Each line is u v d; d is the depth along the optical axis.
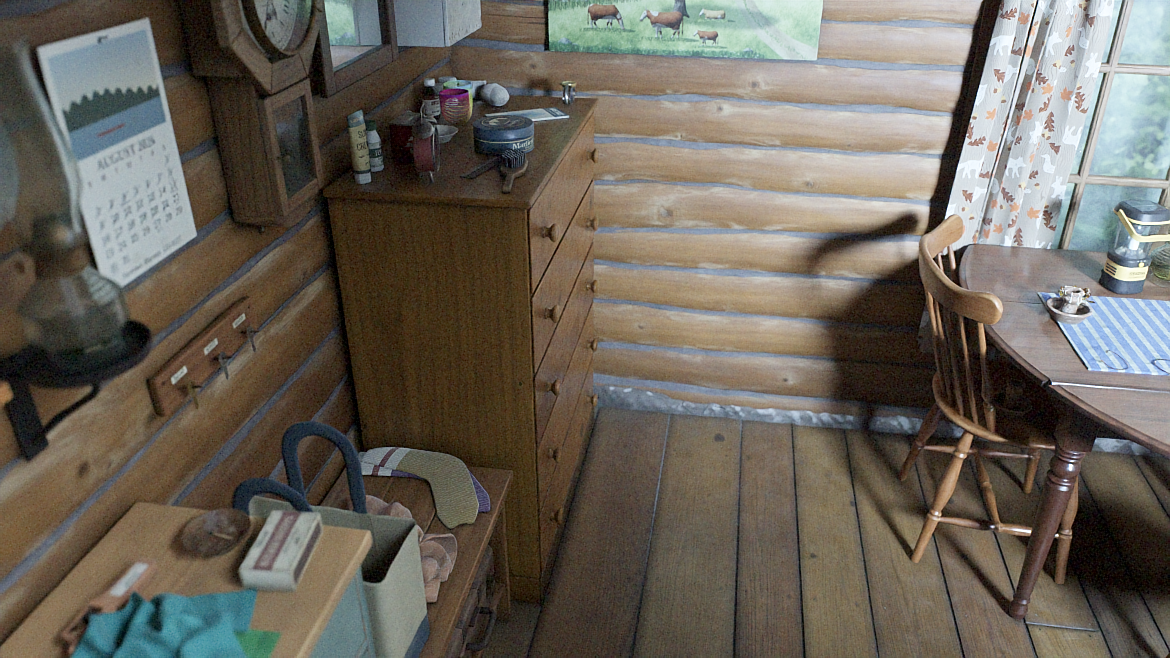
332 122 1.913
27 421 1.107
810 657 2.167
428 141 1.835
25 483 1.124
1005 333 2.093
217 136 1.502
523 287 1.897
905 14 2.400
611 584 2.390
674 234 2.829
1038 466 2.847
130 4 1.246
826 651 2.184
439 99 2.217
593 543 2.533
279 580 1.156
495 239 1.854
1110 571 2.421
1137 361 1.965
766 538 2.551
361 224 1.891
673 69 2.577
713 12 2.461
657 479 2.794
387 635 1.440
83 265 0.985
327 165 1.911
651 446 2.951
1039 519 2.113
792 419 3.066
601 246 2.880
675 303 2.938
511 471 2.081
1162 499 2.693
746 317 2.928
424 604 1.591
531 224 1.847
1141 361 1.965
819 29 2.435
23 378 1.095
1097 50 2.284
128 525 1.279
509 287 1.902
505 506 2.197
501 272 1.888
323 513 1.557
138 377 1.336
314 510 1.558
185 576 1.188
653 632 2.242
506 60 2.647
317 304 1.915
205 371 1.474
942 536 2.554
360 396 2.111
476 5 2.396
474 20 2.390
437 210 1.845
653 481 2.785
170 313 1.399
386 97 2.212
